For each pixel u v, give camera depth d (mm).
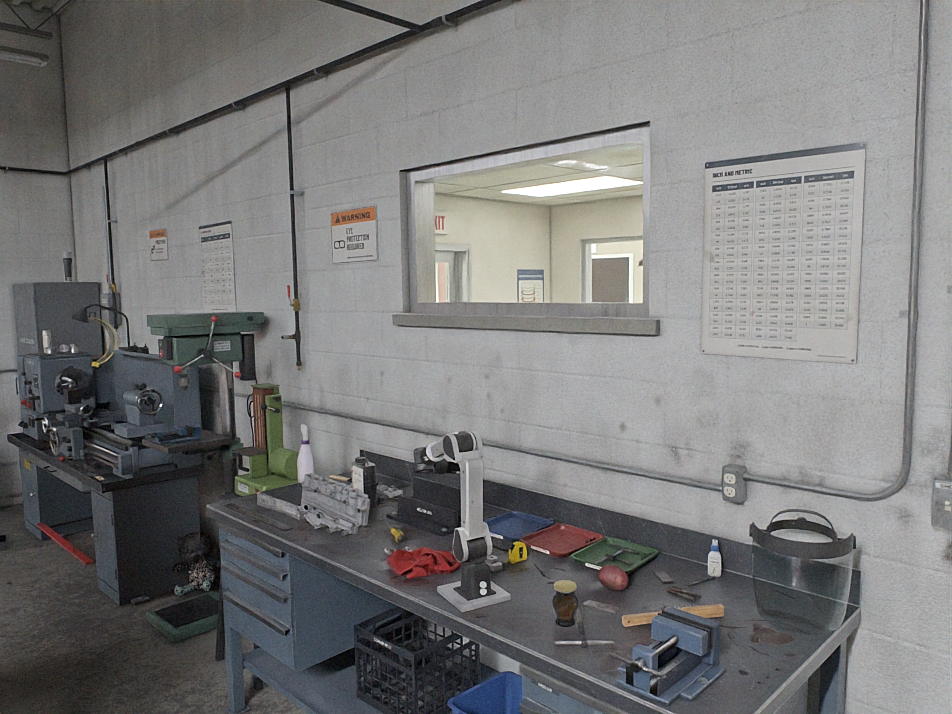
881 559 1847
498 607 1913
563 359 2523
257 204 3924
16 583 4321
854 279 1834
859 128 1800
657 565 2181
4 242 5788
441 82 2840
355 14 3188
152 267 5011
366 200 3242
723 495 2089
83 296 5662
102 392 5354
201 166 4359
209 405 4551
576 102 2396
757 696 1477
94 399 5254
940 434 1730
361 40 3172
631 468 2345
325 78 3383
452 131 2819
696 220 2129
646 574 2114
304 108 3529
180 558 4217
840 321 1866
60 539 4649
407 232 3119
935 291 1713
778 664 1600
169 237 4770
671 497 2264
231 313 3720
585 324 2413
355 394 3421
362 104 3204
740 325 2057
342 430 3522
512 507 2730
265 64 3751
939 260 1702
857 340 1844
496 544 2384
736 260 2049
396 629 3197
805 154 1894
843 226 1842
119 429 4115
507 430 2740
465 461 1926
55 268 6061
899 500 1805
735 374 2082
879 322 1806
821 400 1919
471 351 2843
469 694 2388
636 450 2341
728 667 1592
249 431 4200
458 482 2933
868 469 1850
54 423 4385
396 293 3143
